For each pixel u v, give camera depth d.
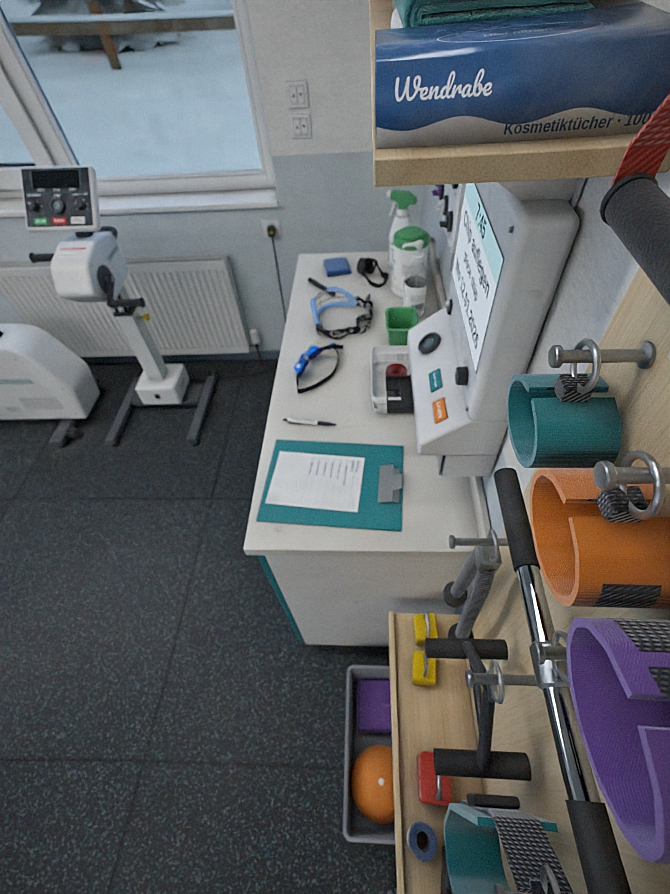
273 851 1.296
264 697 1.540
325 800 1.358
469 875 0.673
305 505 0.976
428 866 0.814
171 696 1.559
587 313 0.482
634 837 0.244
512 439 0.437
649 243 0.253
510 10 0.403
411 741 0.929
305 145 1.770
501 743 0.748
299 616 1.309
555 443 0.371
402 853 0.814
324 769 1.405
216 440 2.292
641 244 0.259
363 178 1.859
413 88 0.330
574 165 0.347
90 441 2.338
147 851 1.315
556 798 0.532
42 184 1.582
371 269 1.561
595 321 0.466
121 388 2.587
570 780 0.372
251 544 0.929
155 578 1.837
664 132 0.265
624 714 0.300
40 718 1.543
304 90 1.623
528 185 0.494
